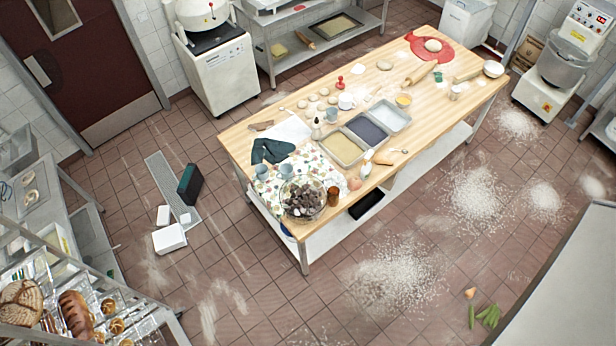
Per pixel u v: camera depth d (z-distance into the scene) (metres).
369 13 4.048
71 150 3.003
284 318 2.258
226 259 2.516
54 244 1.609
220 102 3.151
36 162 2.013
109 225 2.689
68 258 1.189
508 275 2.354
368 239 2.584
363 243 2.567
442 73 2.314
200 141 3.192
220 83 2.987
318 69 3.750
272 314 2.276
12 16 1.869
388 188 2.549
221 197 2.831
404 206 2.736
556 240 2.485
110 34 2.522
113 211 2.768
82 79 2.609
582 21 2.438
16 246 1.623
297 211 1.669
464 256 2.466
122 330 1.406
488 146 3.070
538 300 0.489
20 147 2.314
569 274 0.496
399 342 2.135
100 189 2.904
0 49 1.904
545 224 2.577
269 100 3.480
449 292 2.315
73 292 1.186
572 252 0.530
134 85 3.030
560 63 2.668
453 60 2.436
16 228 0.922
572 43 2.619
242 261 2.505
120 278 2.205
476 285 2.330
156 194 2.861
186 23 2.509
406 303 2.288
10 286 0.881
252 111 3.397
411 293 2.328
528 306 0.490
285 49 3.595
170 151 3.134
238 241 2.600
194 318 2.257
